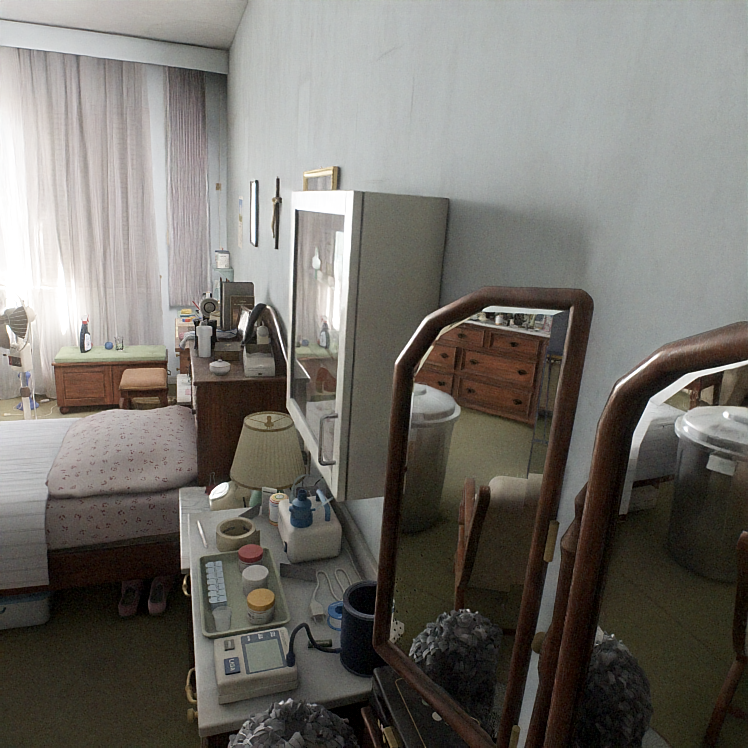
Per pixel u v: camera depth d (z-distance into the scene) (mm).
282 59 2280
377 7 1222
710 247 476
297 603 1248
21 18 3826
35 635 2151
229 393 2123
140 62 4180
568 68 640
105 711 1857
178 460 2274
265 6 2657
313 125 1807
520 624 633
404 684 867
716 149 467
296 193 1270
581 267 631
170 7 3446
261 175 2901
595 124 602
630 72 552
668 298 519
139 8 3496
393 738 803
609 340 593
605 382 601
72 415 4278
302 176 1980
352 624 1041
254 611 1158
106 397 4340
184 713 1875
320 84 1708
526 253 730
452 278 928
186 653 2127
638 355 556
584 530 525
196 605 1218
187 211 4710
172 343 5061
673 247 512
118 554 2158
